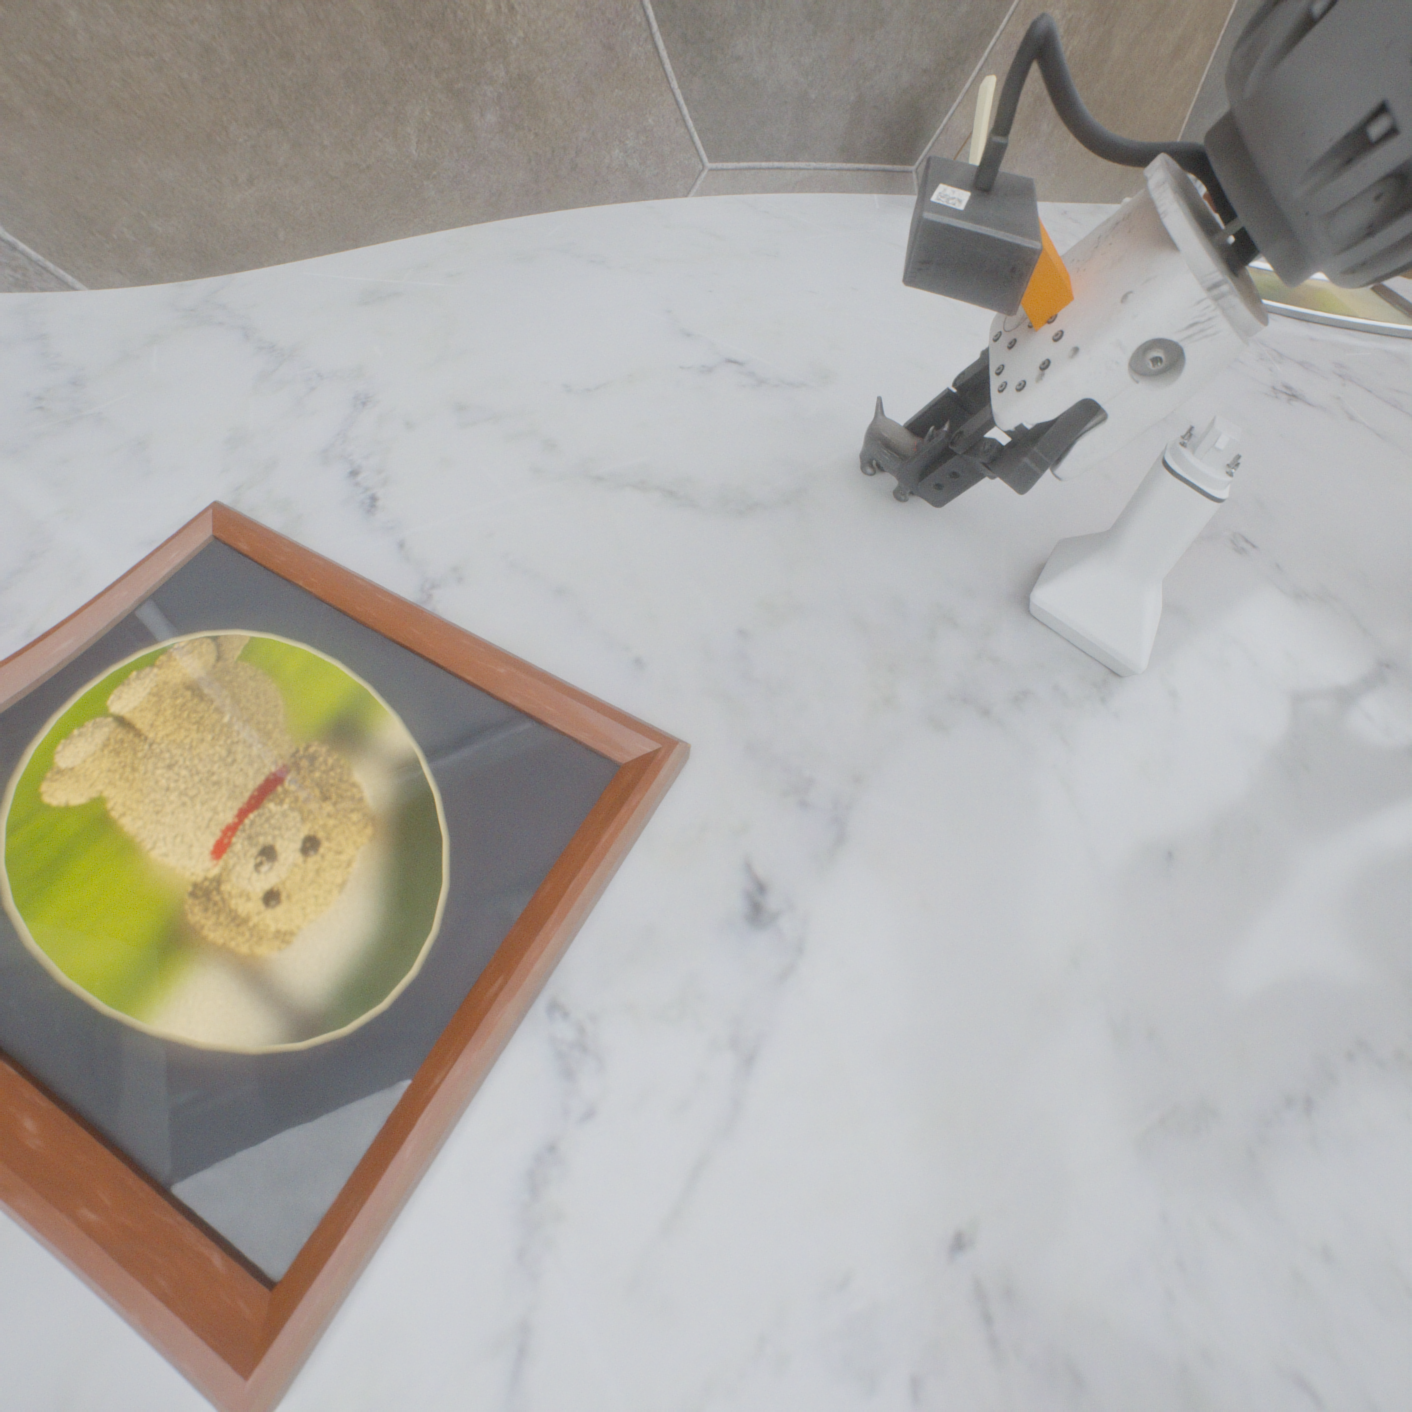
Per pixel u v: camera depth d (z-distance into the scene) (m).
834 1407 0.150
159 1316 0.137
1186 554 0.367
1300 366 0.601
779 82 0.565
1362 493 0.457
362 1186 0.158
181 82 0.393
